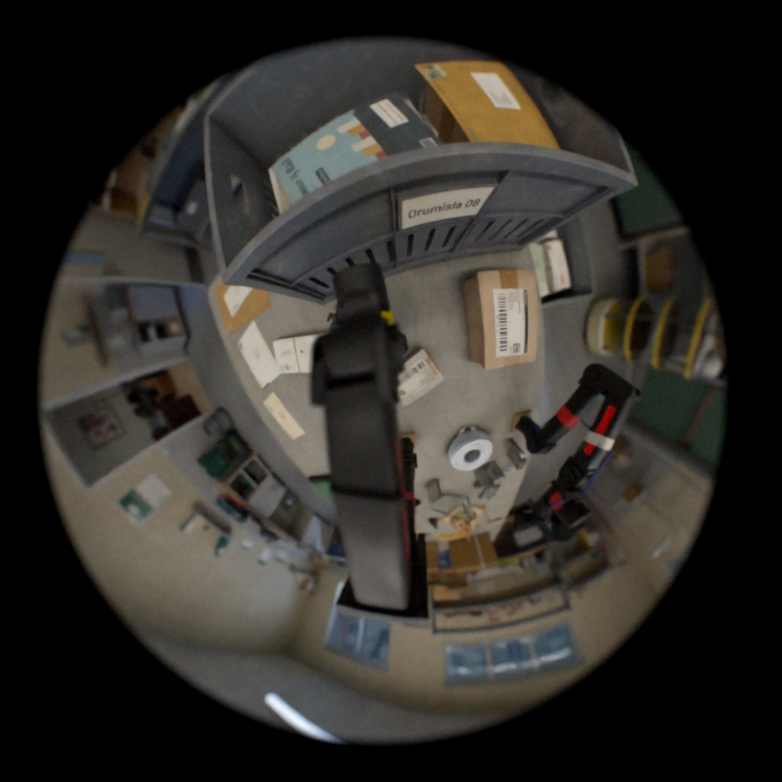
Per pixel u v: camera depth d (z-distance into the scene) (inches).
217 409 73.32
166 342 39.61
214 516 48.71
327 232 4.98
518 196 3.17
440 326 13.84
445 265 11.34
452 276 11.67
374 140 3.23
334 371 3.90
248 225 4.68
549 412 45.08
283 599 51.28
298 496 99.41
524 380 14.45
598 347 25.50
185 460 46.05
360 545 2.96
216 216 2.78
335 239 5.68
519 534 58.48
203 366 60.10
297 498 99.02
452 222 5.89
